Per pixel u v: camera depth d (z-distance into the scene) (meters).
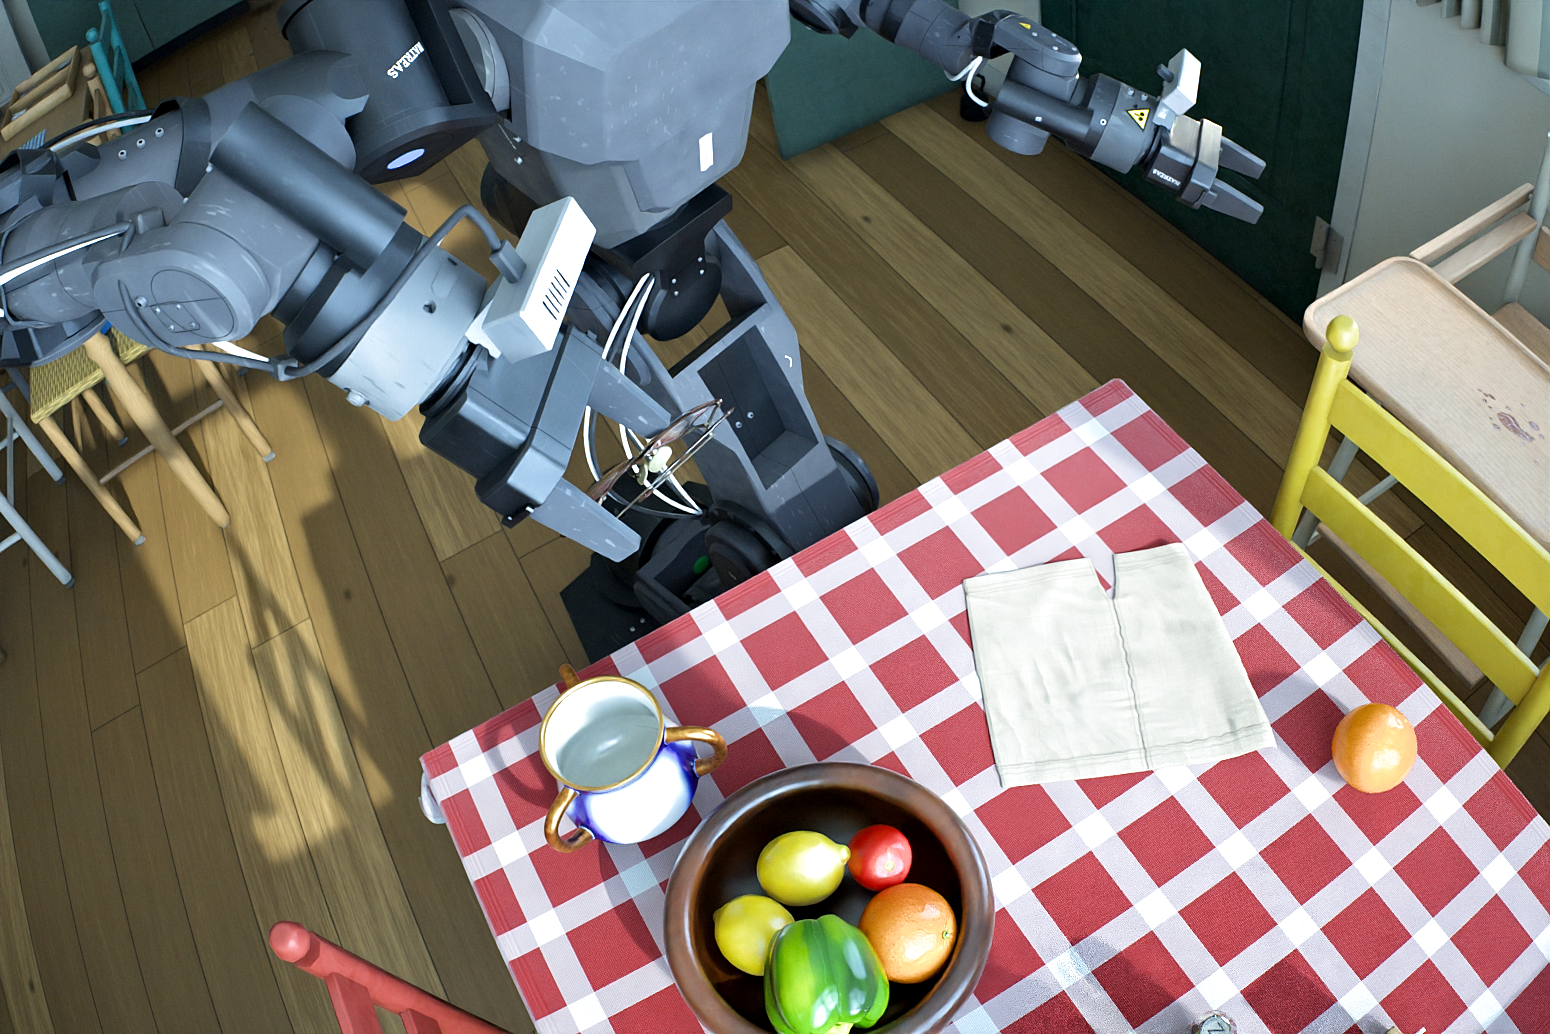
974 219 2.577
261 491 2.380
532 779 1.023
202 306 0.495
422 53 0.763
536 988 0.899
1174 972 0.836
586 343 0.626
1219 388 2.174
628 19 0.793
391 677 2.033
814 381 2.332
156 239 0.481
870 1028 0.818
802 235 2.623
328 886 1.787
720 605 1.111
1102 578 1.070
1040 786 0.954
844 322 2.425
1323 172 1.951
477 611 2.098
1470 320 1.230
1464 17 1.368
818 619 1.087
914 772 0.979
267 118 0.473
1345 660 0.975
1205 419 2.132
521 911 0.944
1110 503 1.120
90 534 2.393
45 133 2.179
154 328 0.519
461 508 2.260
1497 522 0.913
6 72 3.720
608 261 1.084
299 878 1.801
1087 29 2.388
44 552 2.201
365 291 0.521
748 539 1.288
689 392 1.166
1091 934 0.868
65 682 2.132
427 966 1.683
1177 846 0.901
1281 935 0.837
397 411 0.560
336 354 0.525
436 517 2.255
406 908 1.749
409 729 1.960
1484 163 1.573
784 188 2.745
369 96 0.733
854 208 2.659
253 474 2.418
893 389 2.288
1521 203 1.356
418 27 0.787
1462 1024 0.751
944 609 1.074
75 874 1.840
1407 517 1.928
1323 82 1.826
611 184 0.930
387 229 0.504
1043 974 0.854
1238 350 2.227
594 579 1.865
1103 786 0.944
